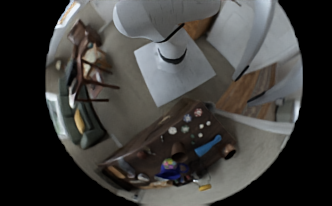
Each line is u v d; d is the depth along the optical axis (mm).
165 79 430
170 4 90
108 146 674
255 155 104
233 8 495
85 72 774
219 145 306
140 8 81
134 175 223
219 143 309
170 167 208
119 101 1118
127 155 284
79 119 529
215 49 1307
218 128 330
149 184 205
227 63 1256
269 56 462
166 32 153
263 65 646
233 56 1078
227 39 950
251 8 304
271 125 144
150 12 92
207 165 272
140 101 1127
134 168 257
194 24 897
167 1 85
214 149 301
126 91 1153
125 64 1243
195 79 431
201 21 839
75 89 373
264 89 1148
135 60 1256
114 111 1079
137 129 1034
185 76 434
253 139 212
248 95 1136
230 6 503
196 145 313
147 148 305
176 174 197
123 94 1142
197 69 442
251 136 245
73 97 355
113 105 1100
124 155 285
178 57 300
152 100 1132
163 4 87
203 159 287
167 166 214
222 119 685
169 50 240
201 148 280
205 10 116
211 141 315
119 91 1151
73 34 546
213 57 1273
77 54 858
